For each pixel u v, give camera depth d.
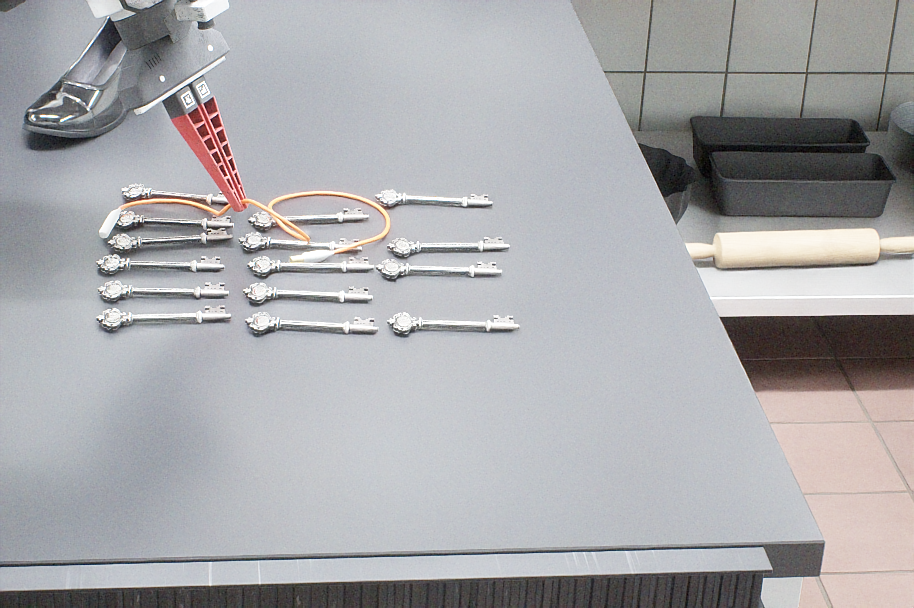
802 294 3.193
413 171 2.168
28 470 1.629
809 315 3.205
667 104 3.748
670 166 3.373
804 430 3.221
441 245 2.001
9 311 1.856
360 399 1.751
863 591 2.849
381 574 1.535
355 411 1.734
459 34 2.532
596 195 2.139
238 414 1.720
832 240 3.256
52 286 1.902
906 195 3.540
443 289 1.936
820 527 2.984
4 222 2.013
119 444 1.670
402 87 2.372
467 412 1.742
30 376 1.757
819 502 3.042
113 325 1.827
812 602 2.821
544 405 1.758
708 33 3.691
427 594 1.542
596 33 3.666
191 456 1.659
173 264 1.938
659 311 1.920
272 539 1.563
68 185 2.095
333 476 1.644
